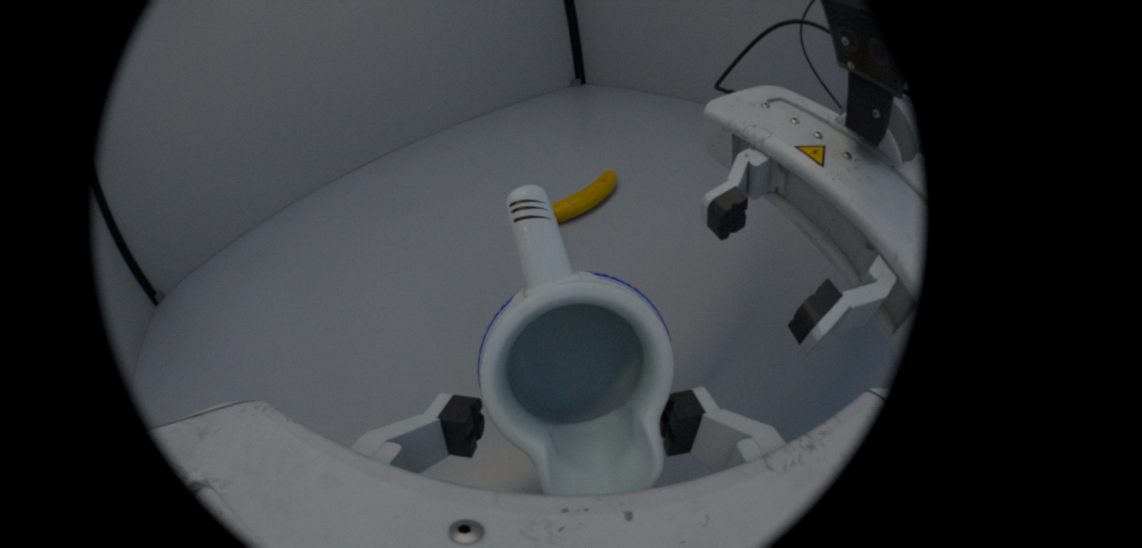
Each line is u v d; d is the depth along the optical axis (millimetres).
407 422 70
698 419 58
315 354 258
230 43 386
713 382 167
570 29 955
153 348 232
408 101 762
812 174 71
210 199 493
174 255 432
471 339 258
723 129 127
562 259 89
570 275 88
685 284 255
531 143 625
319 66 574
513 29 845
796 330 56
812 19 280
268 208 621
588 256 319
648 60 800
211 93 404
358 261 390
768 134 98
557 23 925
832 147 69
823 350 131
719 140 136
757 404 134
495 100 922
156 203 358
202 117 409
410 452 64
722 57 583
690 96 742
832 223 68
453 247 379
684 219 333
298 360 251
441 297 309
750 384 150
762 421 120
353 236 451
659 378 66
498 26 813
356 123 699
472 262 348
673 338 213
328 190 665
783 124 96
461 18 737
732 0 453
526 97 986
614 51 889
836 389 93
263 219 619
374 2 579
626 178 438
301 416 191
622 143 549
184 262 462
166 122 326
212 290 392
